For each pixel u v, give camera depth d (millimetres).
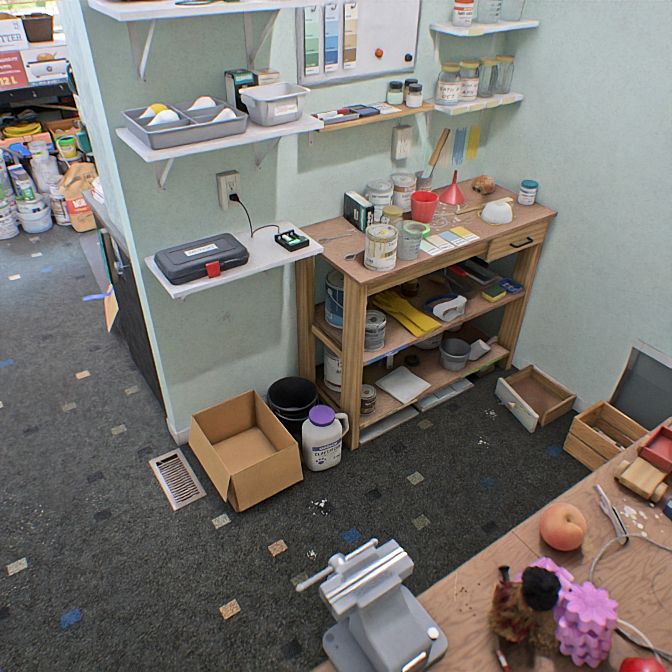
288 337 2439
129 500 2175
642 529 1071
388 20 1910
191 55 1623
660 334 2131
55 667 1698
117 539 2041
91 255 3660
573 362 2522
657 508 1109
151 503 2165
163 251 1785
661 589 977
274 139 1760
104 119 1597
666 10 1755
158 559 1981
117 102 1576
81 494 2194
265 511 2143
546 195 2347
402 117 2172
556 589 801
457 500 2194
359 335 2022
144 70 1539
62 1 1628
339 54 1872
